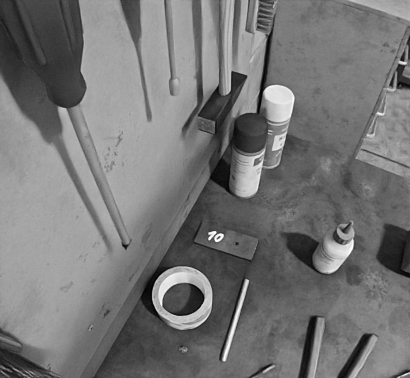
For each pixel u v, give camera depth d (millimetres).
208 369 586
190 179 632
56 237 315
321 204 777
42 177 269
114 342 614
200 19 428
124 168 393
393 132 2095
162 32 357
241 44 622
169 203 574
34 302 311
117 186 393
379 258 697
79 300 397
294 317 636
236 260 707
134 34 312
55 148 272
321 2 797
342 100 995
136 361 595
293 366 584
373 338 585
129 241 356
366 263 692
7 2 134
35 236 285
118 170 382
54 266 326
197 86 504
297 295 661
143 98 375
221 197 792
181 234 742
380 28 773
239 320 637
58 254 327
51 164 274
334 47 877
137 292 639
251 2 484
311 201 782
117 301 512
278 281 679
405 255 660
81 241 360
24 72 213
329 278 678
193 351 605
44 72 170
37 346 338
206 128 472
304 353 596
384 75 866
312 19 845
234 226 751
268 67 1029
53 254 319
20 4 133
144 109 386
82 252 369
